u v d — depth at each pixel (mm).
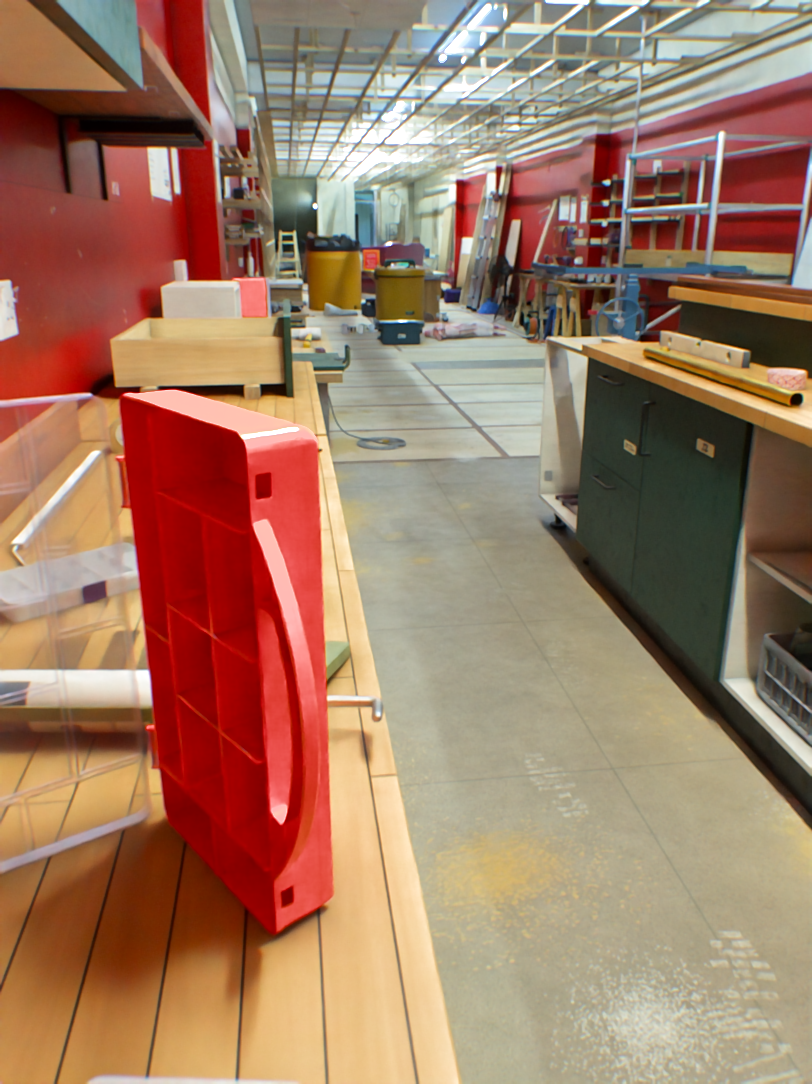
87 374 2098
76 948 486
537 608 3167
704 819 2026
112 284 2446
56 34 768
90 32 783
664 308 8962
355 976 469
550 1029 1489
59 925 502
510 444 5639
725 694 2422
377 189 28590
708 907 1761
